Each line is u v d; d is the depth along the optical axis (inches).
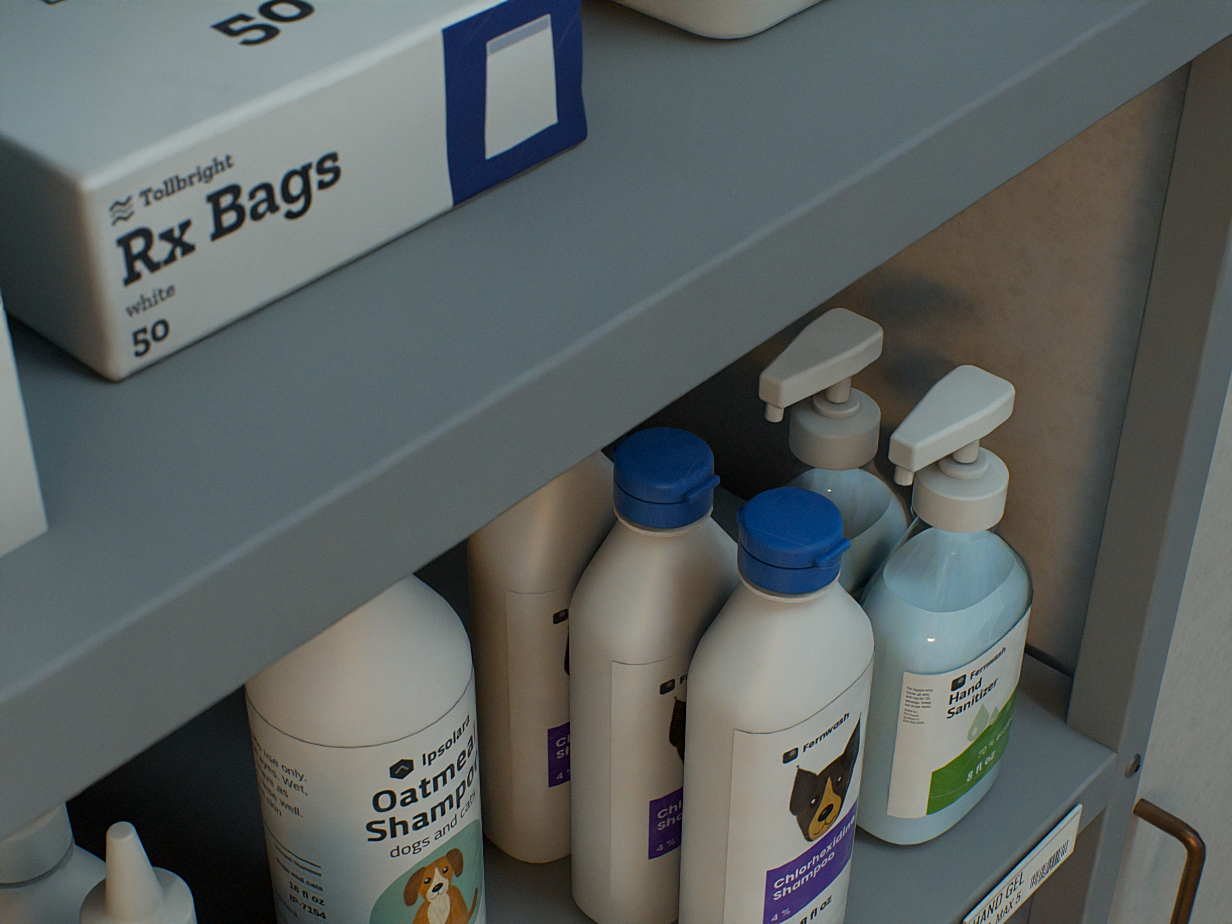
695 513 24.33
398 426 15.21
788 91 19.36
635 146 18.52
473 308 16.44
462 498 15.74
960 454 26.31
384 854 24.10
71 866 23.25
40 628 13.46
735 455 35.79
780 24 20.46
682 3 19.97
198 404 15.41
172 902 21.43
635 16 20.58
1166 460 27.61
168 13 16.63
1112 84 21.18
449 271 16.87
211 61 16.03
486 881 28.73
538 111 17.89
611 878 27.22
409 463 15.07
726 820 24.97
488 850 29.17
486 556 25.93
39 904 22.90
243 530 14.26
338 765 23.18
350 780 23.31
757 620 23.78
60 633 13.42
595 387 16.45
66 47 16.16
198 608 14.00
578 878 27.83
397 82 16.45
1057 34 20.32
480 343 16.06
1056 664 32.78
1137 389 27.40
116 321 15.29
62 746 13.56
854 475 29.21
